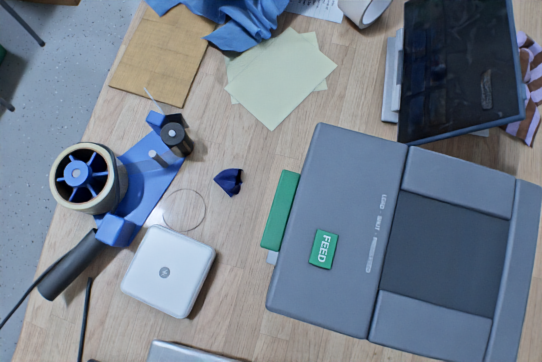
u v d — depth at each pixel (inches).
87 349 18.25
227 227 19.81
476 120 15.76
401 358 18.16
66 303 18.83
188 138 19.55
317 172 13.96
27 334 18.35
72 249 18.07
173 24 22.73
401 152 14.14
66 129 59.55
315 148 14.20
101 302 18.87
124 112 21.48
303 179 13.92
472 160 20.71
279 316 18.70
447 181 13.86
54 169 18.42
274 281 13.01
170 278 18.00
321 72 22.04
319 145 14.23
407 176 13.92
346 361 18.16
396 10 23.18
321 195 13.74
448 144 20.95
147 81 21.77
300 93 21.71
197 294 18.26
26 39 64.25
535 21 23.22
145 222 19.89
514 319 12.56
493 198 13.69
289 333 18.50
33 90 61.45
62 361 18.05
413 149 14.18
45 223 55.74
